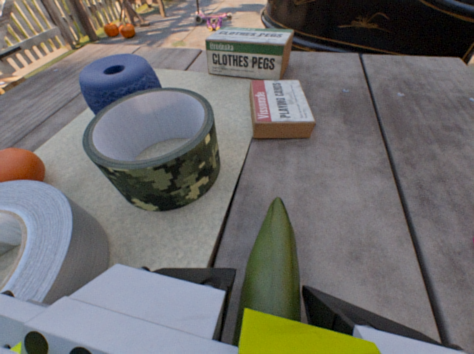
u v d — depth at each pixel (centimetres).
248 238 16.4
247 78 32.2
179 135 23.8
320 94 28.6
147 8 396.6
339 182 19.1
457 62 31.6
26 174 18.4
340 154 21.3
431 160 20.1
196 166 15.8
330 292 13.7
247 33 30.8
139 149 22.7
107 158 14.2
